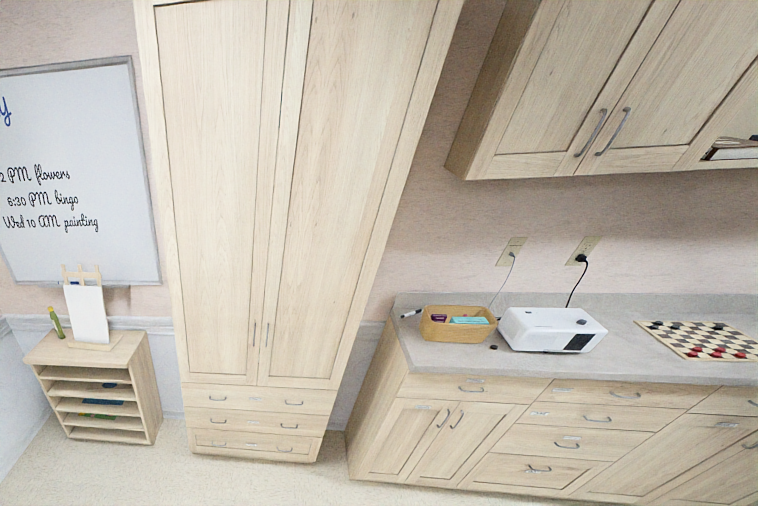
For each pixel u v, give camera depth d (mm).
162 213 1273
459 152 1242
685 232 1384
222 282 1434
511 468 1810
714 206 1314
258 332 1573
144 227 1703
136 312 2079
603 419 1491
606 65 959
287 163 1104
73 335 2147
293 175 1129
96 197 1640
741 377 1246
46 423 2784
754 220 1324
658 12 880
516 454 1727
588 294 1567
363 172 1094
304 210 1197
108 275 1922
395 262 1641
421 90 940
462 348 1485
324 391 1760
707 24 885
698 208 1326
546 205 1394
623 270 1513
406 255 1611
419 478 1984
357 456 2083
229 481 2260
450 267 1618
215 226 1281
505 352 1444
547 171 1134
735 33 888
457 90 1205
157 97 1040
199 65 979
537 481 1849
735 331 1428
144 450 2504
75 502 2226
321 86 970
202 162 1144
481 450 1743
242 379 1792
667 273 1495
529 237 1482
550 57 965
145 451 2497
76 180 1601
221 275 1413
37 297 2117
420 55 899
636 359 1355
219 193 1202
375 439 1811
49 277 1992
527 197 1386
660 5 872
